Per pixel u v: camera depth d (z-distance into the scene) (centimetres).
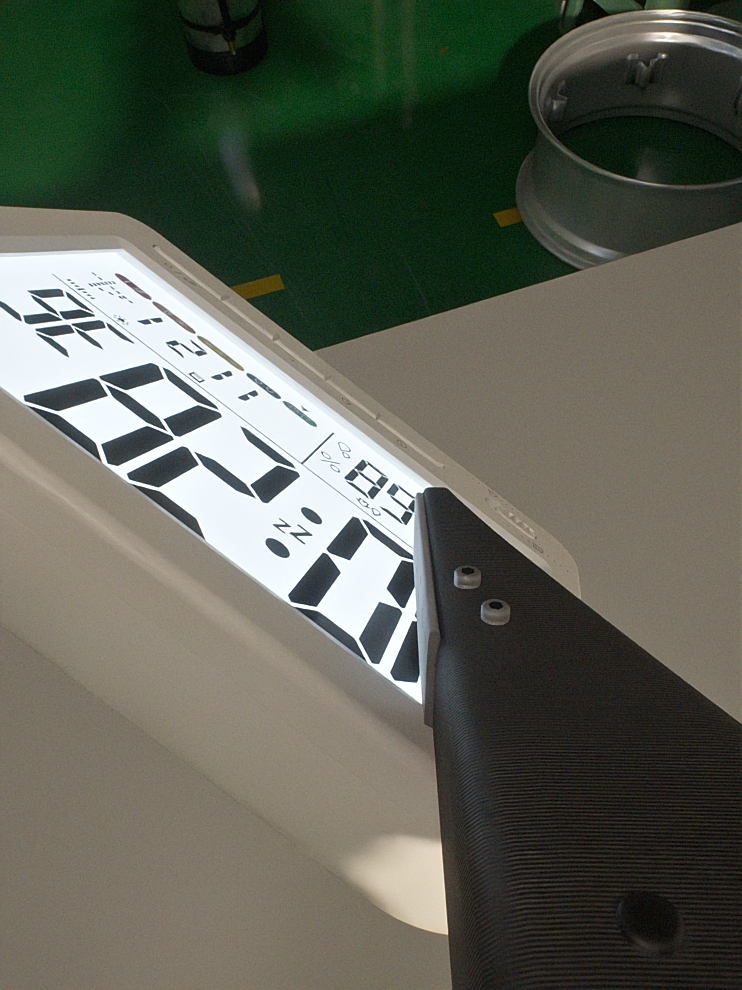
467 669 8.2
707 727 7.4
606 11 175.2
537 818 6.5
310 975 31.9
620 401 44.5
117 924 33.2
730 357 45.6
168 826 34.9
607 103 168.7
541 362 46.2
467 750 7.3
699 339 46.3
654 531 40.5
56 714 37.6
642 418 43.9
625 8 170.0
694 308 47.5
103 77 192.7
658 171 166.2
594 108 168.8
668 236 144.2
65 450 9.5
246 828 34.7
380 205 166.0
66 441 9.7
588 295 48.4
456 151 172.9
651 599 38.8
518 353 46.6
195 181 172.8
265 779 9.8
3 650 39.3
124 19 204.2
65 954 32.8
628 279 48.9
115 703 10.3
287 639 9.2
